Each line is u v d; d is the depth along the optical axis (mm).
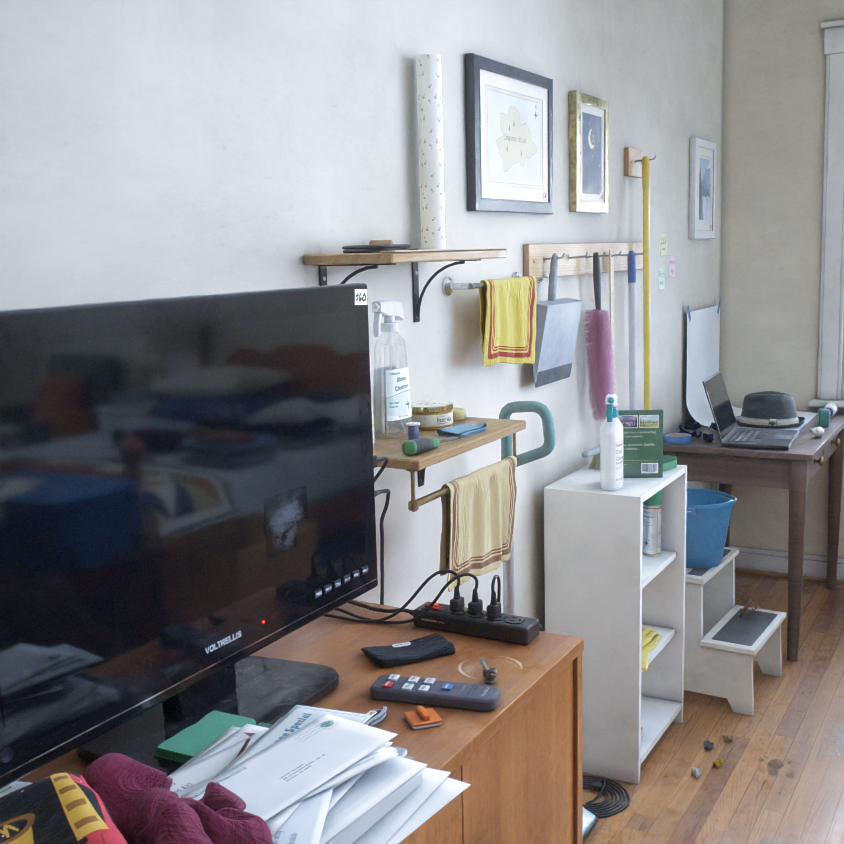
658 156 3644
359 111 2012
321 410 1559
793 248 4312
